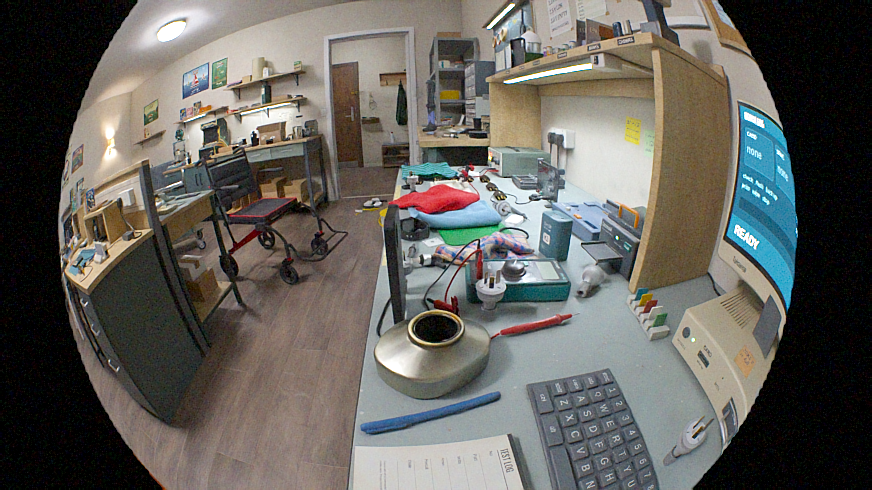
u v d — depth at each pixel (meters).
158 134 3.178
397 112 5.450
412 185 1.002
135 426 0.512
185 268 1.347
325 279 2.021
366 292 1.873
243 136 3.395
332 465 0.794
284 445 0.841
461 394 0.291
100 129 1.995
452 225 0.698
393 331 0.336
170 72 2.820
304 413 1.010
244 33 2.835
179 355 0.996
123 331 0.624
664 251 0.394
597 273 0.439
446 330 0.347
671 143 0.326
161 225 0.995
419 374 0.279
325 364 1.291
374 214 3.226
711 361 0.197
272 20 2.824
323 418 0.999
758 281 0.184
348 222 3.034
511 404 0.271
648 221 0.381
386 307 0.444
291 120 3.381
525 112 1.313
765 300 0.155
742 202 0.234
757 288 0.184
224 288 1.567
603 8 0.651
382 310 0.438
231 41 2.848
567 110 1.096
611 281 0.466
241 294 1.812
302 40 2.997
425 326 0.345
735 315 0.221
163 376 0.819
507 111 1.310
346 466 0.798
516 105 1.300
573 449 0.198
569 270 0.515
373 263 2.225
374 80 5.233
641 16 0.492
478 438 0.236
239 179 2.058
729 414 0.107
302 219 3.184
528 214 0.792
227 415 0.908
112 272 0.621
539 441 0.222
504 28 1.554
